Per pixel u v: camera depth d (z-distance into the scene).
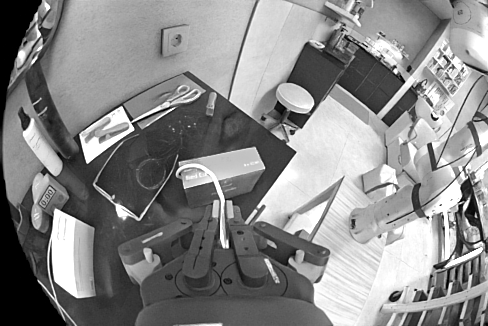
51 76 0.085
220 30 0.495
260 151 0.404
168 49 0.355
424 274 1.131
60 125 0.128
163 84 0.415
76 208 0.145
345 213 0.611
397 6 1.928
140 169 0.264
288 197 1.260
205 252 0.070
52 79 0.091
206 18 0.405
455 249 1.050
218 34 0.502
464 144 0.265
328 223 0.559
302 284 0.062
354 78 2.821
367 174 1.635
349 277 0.444
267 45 0.820
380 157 2.117
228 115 0.436
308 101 1.291
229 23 0.502
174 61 0.426
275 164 0.397
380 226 0.471
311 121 1.958
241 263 0.064
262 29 0.675
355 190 0.706
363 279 0.449
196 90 0.435
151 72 0.374
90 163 0.208
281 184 1.308
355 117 2.506
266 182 0.360
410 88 2.267
